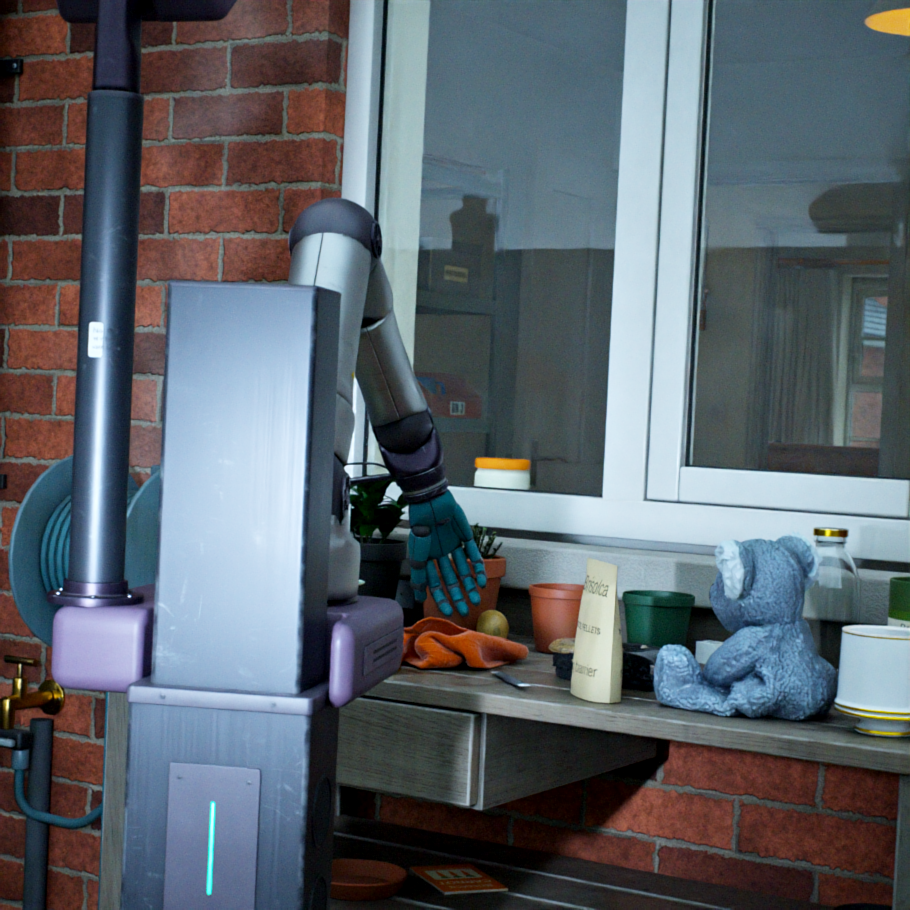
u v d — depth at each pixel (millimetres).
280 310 1640
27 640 3113
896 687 1854
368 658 1729
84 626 1707
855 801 2363
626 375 2587
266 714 1635
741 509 2498
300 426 1640
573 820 2575
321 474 1683
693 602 2367
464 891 2308
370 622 1751
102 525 1734
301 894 1636
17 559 2659
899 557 2384
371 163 2825
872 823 2352
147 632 1713
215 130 2901
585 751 2270
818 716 1958
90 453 1731
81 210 3048
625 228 2588
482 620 2437
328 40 2791
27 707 3024
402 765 2098
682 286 2546
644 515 2572
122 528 1750
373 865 2356
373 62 2815
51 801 3085
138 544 2582
